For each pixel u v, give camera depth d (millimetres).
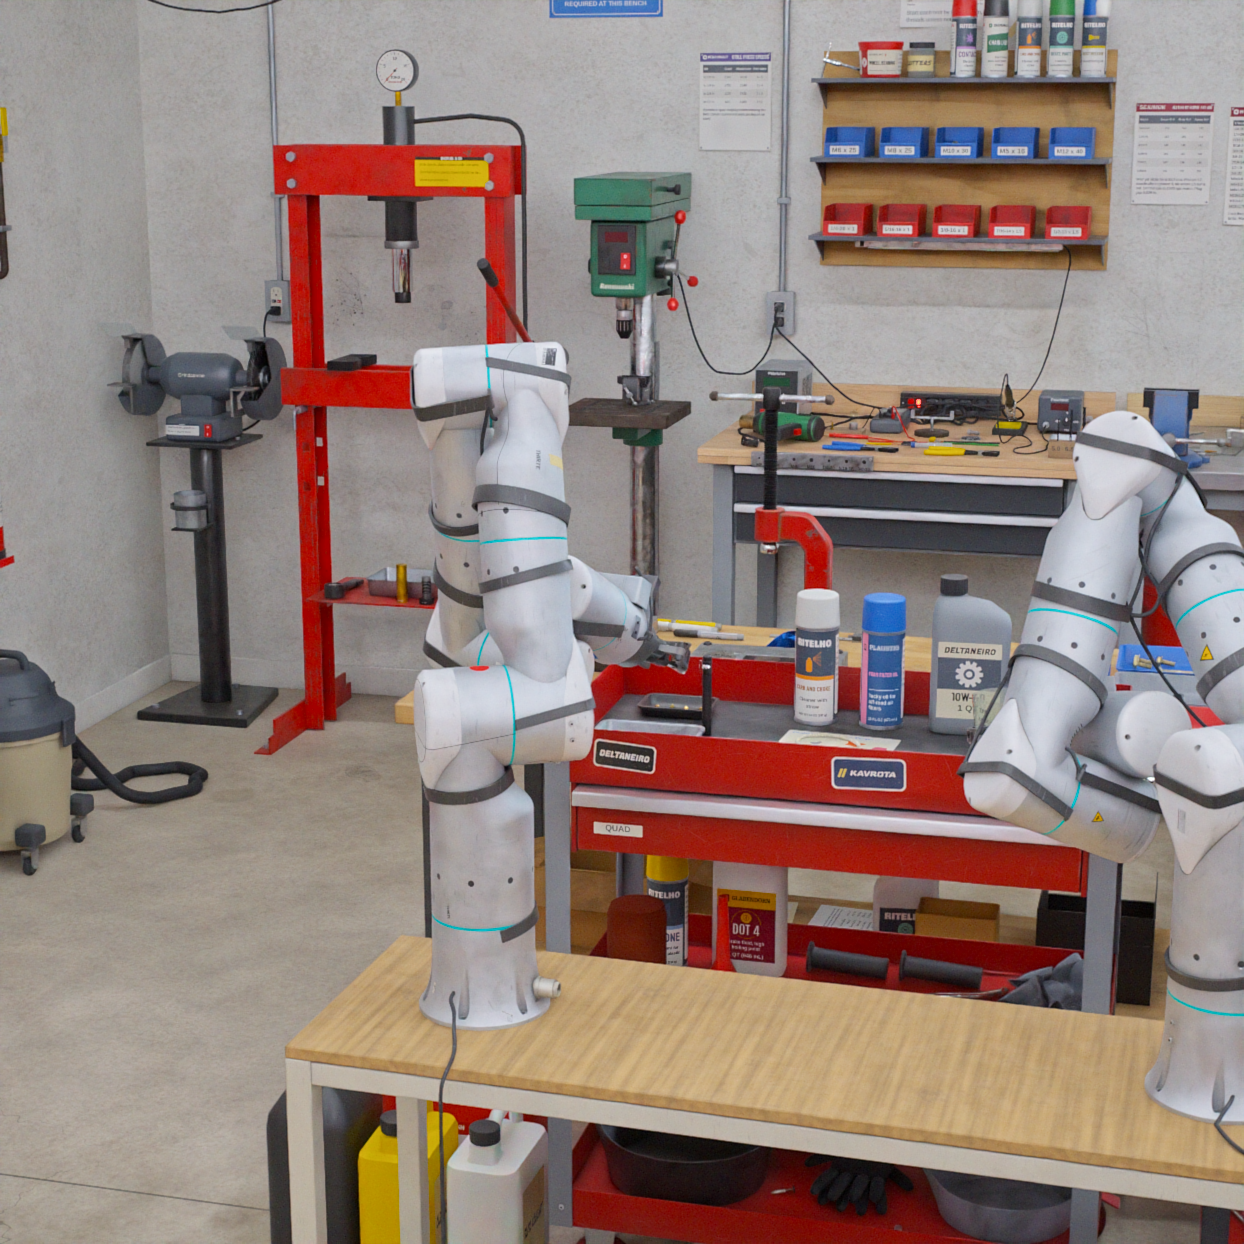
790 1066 2522
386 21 6125
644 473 6010
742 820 3039
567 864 3122
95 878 5067
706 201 6011
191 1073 4064
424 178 5749
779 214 5969
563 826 3110
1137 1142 2340
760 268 6015
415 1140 2945
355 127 6218
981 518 5330
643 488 6019
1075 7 5529
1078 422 5627
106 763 5929
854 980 3416
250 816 5497
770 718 3355
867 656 3276
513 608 2578
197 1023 4281
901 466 5330
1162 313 5771
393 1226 3304
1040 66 5602
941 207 5814
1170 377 5803
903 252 5893
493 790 2573
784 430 5454
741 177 5972
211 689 6389
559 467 2612
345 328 6363
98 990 4438
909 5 5751
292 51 6214
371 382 5916
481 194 5720
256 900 4929
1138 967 3808
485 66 6083
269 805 5581
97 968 4549
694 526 6231
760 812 3000
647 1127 2468
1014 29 5702
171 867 5138
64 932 4743
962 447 5451
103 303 6215
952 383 5953
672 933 3434
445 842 2598
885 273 5932
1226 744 2318
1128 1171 2317
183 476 6603
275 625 6638
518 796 2611
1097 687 2464
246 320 6436
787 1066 2522
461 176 5723
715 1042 2586
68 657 6140
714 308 6073
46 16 5820
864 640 3278
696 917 3554
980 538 5370
